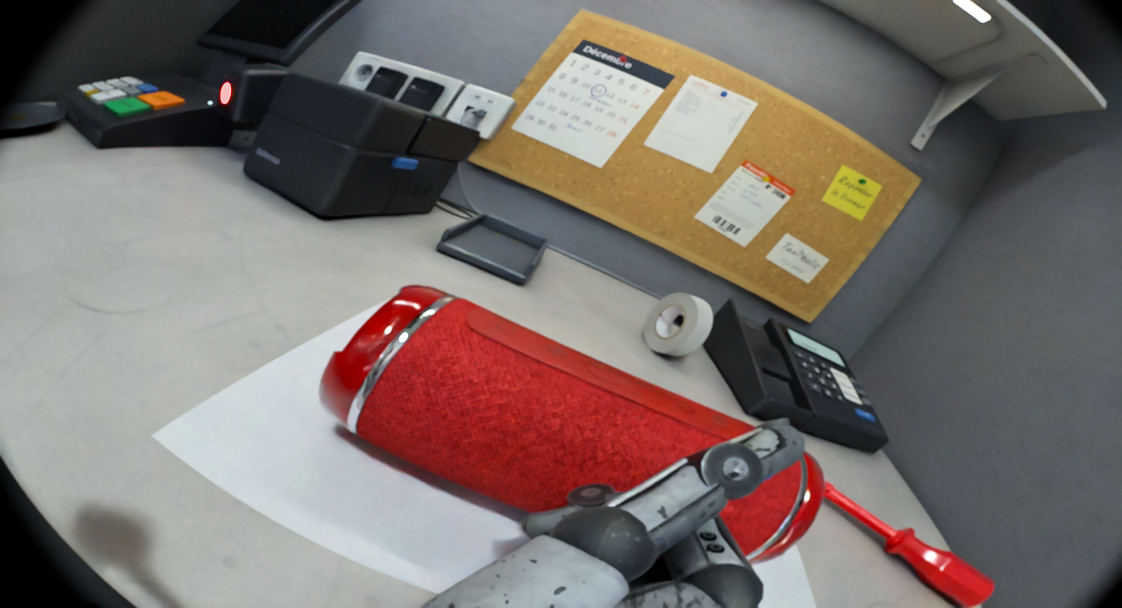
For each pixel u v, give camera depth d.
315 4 0.357
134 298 0.135
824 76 0.503
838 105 0.517
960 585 0.158
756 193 0.572
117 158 0.219
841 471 0.325
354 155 0.309
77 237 0.130
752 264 0.610
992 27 0.264
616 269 0.652
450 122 0.397
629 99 0.546
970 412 0.357
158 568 0.053
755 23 0.486
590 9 0.508
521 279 0.408
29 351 0.068
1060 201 0.335
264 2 0.352
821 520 0.233
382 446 0.130
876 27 0.439
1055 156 0.353
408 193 0.428
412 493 0.138
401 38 0.549
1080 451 0.191
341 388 0.119
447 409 0.120
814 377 0.429
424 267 0.348
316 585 0.082
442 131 0.397
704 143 0.557
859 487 0.306
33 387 0.062
